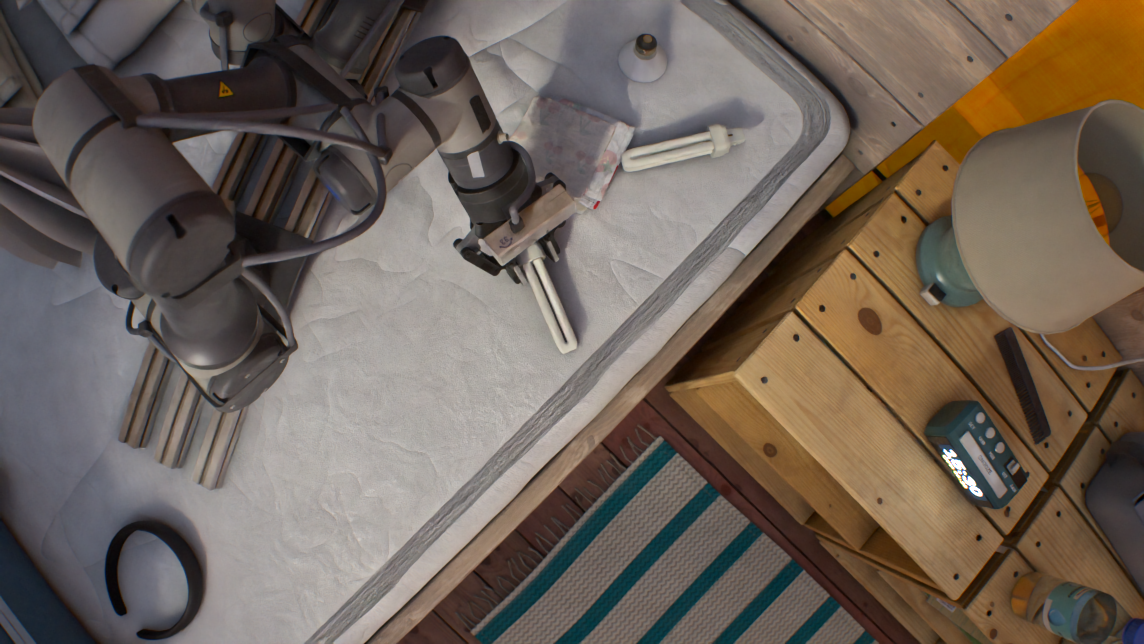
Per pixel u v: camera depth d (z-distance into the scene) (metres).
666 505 1.308
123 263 0.372
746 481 1.319
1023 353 0.748
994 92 0.752
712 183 0.825
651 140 0.831
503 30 0.850
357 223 0.823
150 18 0.807
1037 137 0.497
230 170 0.803
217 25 0.525
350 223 0.823
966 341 0.751
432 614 1.286
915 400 0.742
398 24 0.821
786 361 0.748
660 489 1.312
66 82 0.371
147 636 0.732
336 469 0.784
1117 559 0.716
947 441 0.680
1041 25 0.516
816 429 0.738
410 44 0.848
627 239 0.816
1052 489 0.734
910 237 0.766
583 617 1.280
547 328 0.804
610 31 0.852
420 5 0.818
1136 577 0.690
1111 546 0.716
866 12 0.701
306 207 0.796
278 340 0.609
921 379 0.745
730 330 1.118
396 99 0.552
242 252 0.748
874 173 1.114
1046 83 0.668
